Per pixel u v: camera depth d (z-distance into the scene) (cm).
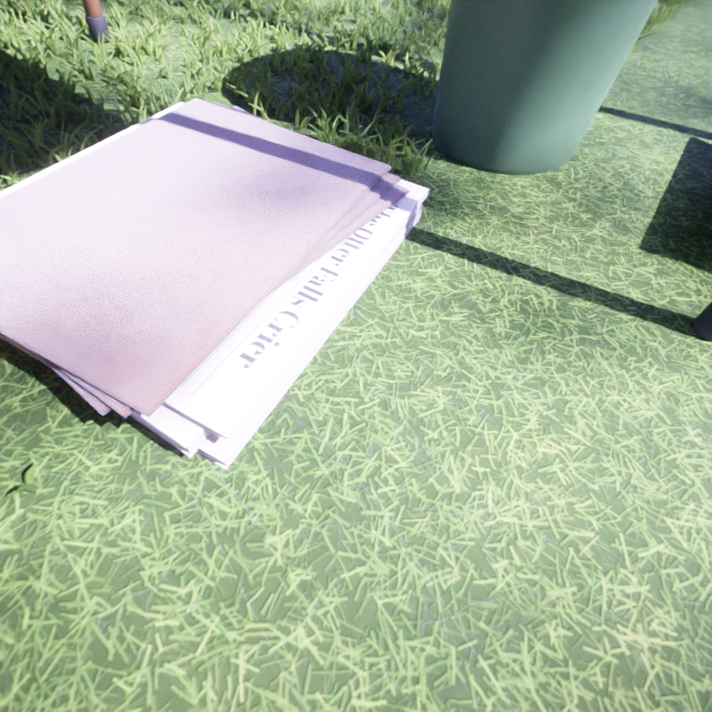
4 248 30.3
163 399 24.2
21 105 48.6
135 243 31.7
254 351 28.1
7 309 27.1
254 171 38.6
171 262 30.8
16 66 54.3
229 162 39.2
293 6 79.5
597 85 43.8
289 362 28.4
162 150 39.5
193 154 39.5
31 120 46.5
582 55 40.1
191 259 31.1
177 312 28.0
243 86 54.3
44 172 38.2
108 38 60.0
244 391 26.2
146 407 23.7
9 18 62.6
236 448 26.3
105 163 37.6
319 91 55.4
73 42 59.9
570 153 50.8
